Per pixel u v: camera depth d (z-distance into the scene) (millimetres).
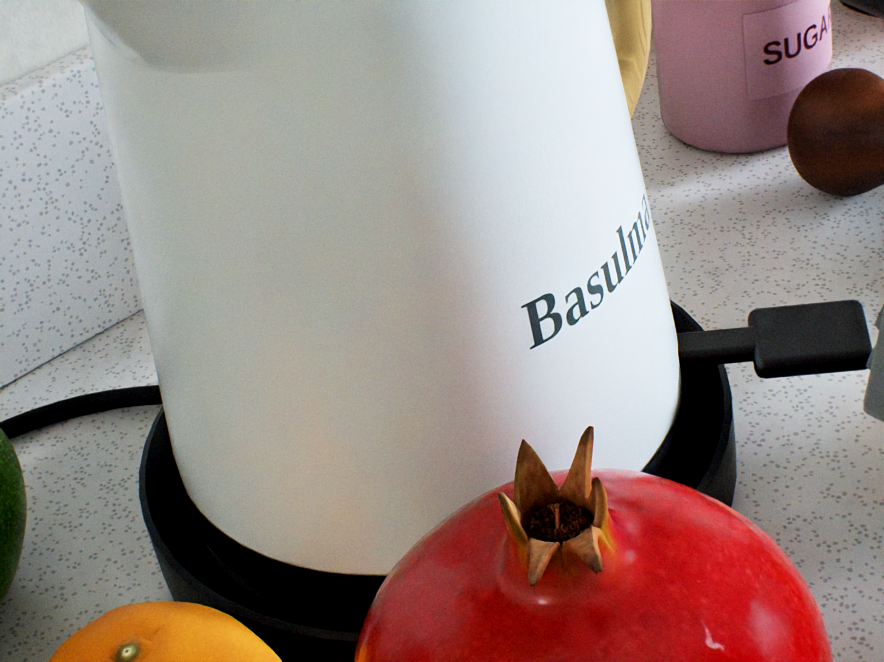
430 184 367
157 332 420
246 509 423
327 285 376
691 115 599
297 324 383
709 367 477
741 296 537
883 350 127
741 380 504
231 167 365
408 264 374
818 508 457
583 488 327
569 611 320
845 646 418
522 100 370
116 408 539
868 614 425
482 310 384
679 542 331
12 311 550
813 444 477
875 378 133
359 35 348
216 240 377
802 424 485
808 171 557
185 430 429
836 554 443
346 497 406
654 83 651
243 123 358
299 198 366
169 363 420
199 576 441
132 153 384
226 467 419
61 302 560
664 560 327
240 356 393
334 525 412
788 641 327
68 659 386
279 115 356
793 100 589
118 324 578
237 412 404
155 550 461
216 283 384
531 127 373
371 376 388
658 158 608
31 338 558
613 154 401
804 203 572
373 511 407
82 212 552
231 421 408
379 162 362
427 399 391
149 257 402
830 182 555
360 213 367
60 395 551
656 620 318
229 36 347
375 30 348
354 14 346
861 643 418
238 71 352
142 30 344
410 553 355
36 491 514
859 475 465
